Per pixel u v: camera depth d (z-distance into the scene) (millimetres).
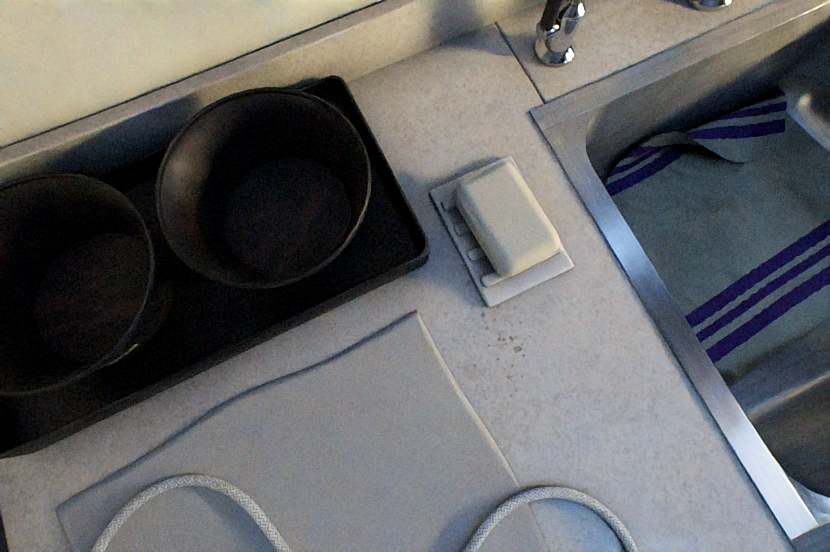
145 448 347
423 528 332
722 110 570
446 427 348
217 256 342
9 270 348
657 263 547
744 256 541
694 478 340
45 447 348
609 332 365
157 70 340
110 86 335
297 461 343
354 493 338
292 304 368
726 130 563
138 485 340
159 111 354
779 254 548
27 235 349
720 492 337
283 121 358
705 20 434
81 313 364
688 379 356
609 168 565
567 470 341
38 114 331
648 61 422
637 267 376
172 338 362
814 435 438
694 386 354
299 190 387
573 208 390
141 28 306
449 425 348
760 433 480
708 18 434
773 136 581
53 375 312
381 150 372
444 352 363
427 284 376
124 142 367
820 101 568
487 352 362
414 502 336
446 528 332
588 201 390
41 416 349
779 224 558
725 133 561
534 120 410
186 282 373
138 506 331
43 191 329
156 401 355
